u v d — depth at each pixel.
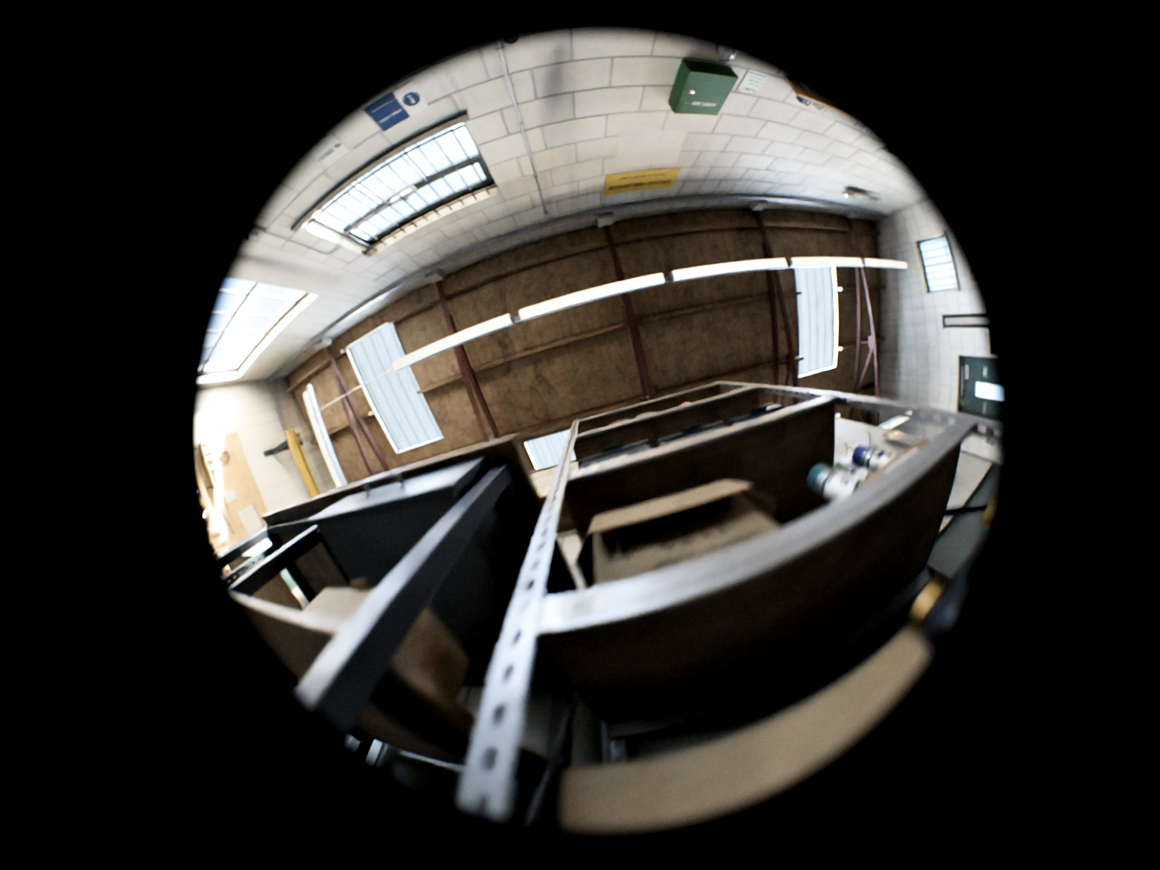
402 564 0.218
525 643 0.196
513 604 0.249
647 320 2.867
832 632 0.321
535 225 2.144
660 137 1.252
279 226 0.667
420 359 2.239
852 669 0.274
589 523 0.661
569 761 0.264
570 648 0.266
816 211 2.386
